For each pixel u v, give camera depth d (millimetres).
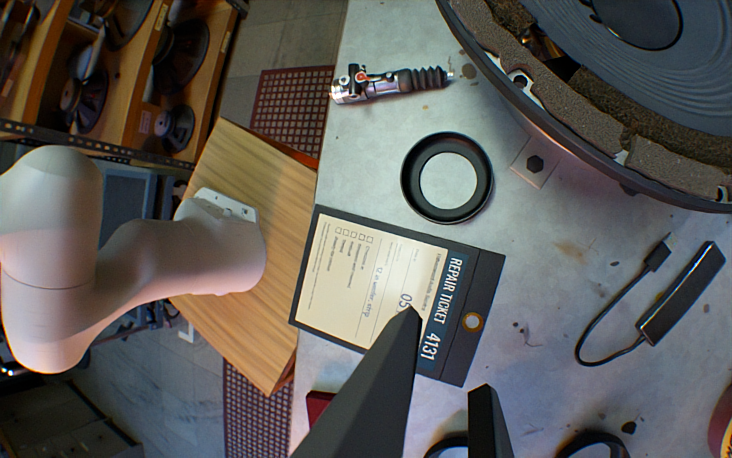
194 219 456
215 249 440
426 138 258
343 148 300
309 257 301
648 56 154
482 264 257
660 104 119
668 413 193
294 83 1373
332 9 1346
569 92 120
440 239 268
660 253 206
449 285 263
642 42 161
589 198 235
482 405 65
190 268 391
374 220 285
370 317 281
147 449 1618
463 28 137
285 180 534
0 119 540
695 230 202
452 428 254
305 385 299
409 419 266
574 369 228
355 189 295
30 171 189
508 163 257
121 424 1715
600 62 133
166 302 1407
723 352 181
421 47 284
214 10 1429
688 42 146
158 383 1564
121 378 1696
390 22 295
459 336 258
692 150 104
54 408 1509
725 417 156
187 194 604
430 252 269
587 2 167
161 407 1557
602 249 229
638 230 220
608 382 217
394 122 288
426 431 261
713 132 104
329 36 1339
